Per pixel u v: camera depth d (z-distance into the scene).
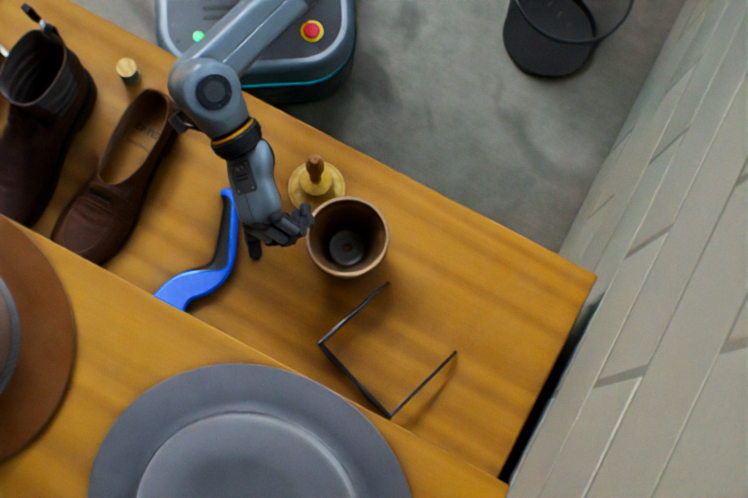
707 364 0.950
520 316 1.615
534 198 2.579
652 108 2.232
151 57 1.664
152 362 1.061
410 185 1.644
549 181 2.588
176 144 1.641
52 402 1.042
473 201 2.571
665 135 1.873
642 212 1.686
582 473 1.185
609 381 1.302
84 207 1.568
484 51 2.640
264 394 1.051
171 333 1.066
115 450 1.036
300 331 1.598
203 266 1.609
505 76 2.630
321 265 1.517
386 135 2.591
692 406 0.931
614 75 2.643
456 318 1.611
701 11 2.281
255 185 1.385
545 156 2.598
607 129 2.617
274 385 1.053
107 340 1.063
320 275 1.614
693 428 0.891
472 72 2.629
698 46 2.042
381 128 2.594
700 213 1.287
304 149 1.648
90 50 1.662
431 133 2.597
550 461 1.391
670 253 1.335
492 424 1.585
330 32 2.367
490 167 2.588
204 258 1.611
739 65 1.532
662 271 1.327
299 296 1.607
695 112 1.692
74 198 1.582
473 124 2.605
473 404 1.589
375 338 1.600
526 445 1.620
